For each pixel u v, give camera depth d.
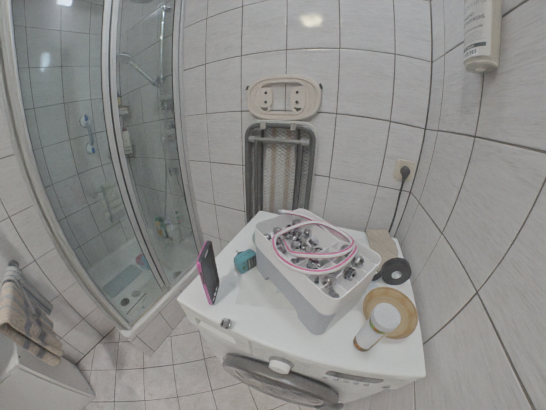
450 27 0.220
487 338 0.113
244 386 0.694
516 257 0.112
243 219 0.983
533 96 0.078
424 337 0.269
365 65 0.479
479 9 0.093
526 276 0.088
